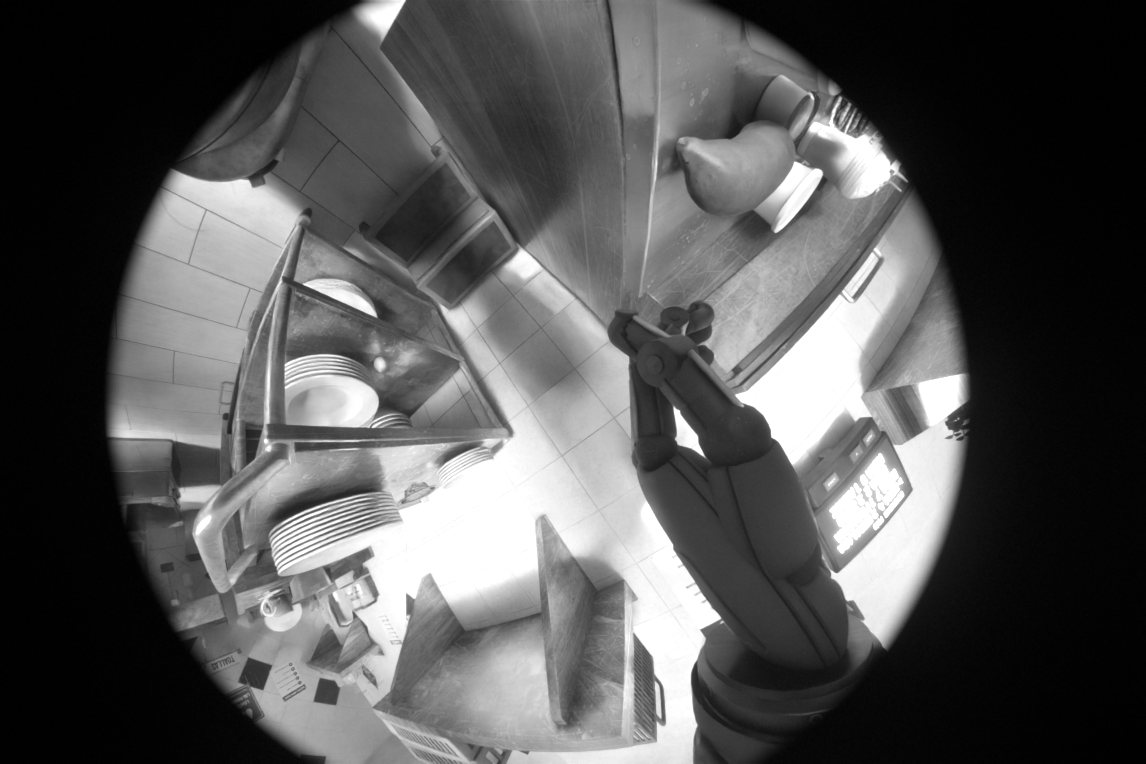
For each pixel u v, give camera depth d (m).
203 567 0.624
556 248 0.496
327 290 0.486
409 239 0.626
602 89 0.098
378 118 0.343
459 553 0.735
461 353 0.851
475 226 0.625
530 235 0.583
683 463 0.055
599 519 0.589
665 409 0.065
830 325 0.403
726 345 0.286
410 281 0.869
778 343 0.255
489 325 0.821
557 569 0.506
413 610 0.613
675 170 0.143
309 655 0.853
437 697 0.336
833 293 0.214
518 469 0.699
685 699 0.368
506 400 0.749
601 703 0.208
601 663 0.294
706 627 0.416
